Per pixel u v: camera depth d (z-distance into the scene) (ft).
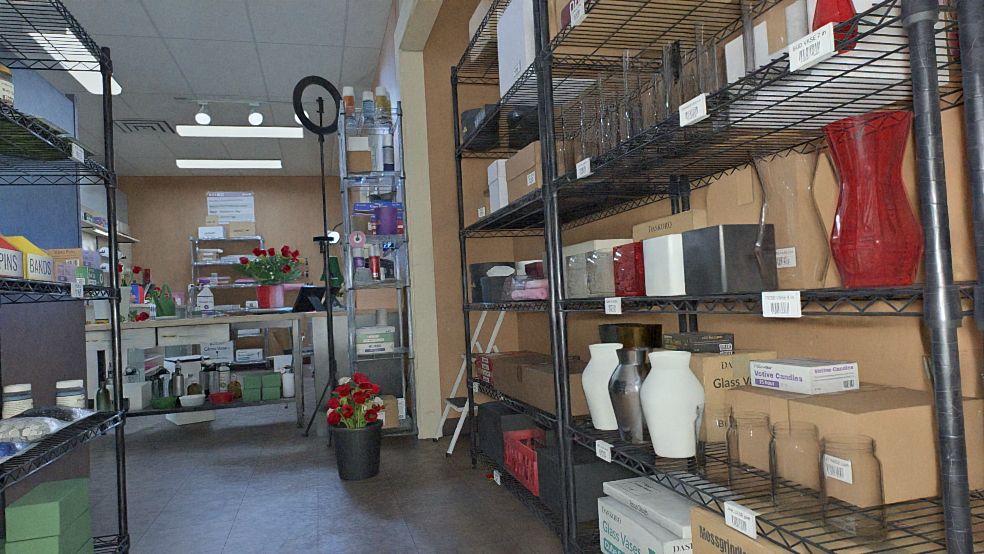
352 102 12.475
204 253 27.975
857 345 4.720
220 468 10.699
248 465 10.802
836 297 4.891
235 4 13.144
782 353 5.490
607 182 6.236
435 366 12.288
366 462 9.541
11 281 4.644
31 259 4.664
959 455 2.287
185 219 28.934
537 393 6.838
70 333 8.716
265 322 13.857
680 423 4.479
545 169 6.204
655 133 4.160
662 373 4.574
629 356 5.075
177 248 28.797
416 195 12.334
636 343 6.626
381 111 11.715
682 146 4.756
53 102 8.526
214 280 28.053
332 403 9.598
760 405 4.106
